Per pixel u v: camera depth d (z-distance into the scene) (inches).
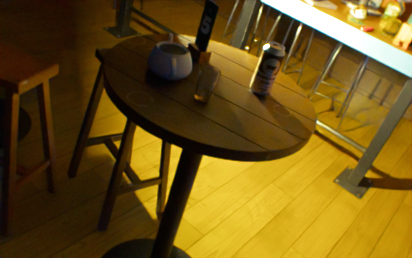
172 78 45.43
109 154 96.39
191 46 52.48
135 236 79.36
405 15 152.47
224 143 39.36
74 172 86.25
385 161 131.17
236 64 55.35
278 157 41.97
